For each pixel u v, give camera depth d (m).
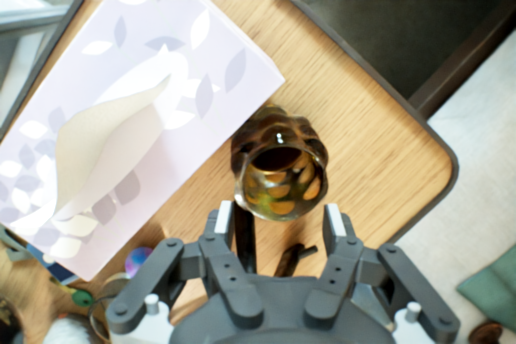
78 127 0.218
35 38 0.854
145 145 0.265
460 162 0.576
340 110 0.348
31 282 0.417
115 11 0.227
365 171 0.375
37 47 0.863
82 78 0.243
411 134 0.361
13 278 0.414
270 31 0.317
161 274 0.164
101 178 0.274
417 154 0.370
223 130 0.263
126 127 0.259
